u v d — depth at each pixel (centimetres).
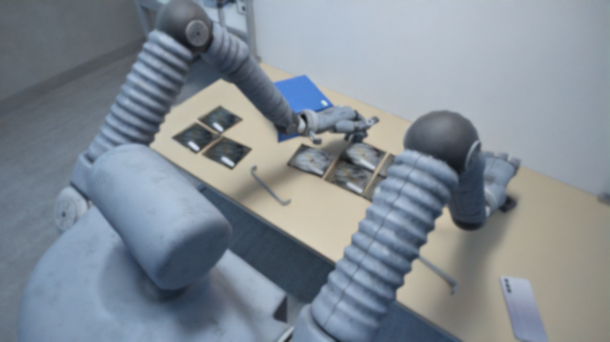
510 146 120.4
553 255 97.5
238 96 147.2
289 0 136.3
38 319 46.6
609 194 110.6
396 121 138.3
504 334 82.1
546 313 85.9
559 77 98.9
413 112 135.0
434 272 92.8
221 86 152.1
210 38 67.6
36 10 235.9
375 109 143.5
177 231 37.6
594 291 90.3
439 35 111.1
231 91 149.6
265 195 109.7
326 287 49.8
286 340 52.5
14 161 213.6
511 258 96.4
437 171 46.1
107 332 45.3
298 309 155.1
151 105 64.9
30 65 247.4
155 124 68.0
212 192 201.0
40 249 172.2
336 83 148.6
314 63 148.8
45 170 209.2
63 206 67.0
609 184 109.1
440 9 106.1
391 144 128.5
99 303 48.0
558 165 114.7
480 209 72.0
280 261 171.4
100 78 281.1
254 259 171.7
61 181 203.5
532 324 83.0
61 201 67.5
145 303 51.9
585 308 87.1
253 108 141.5
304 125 101.4
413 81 126.7
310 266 170.0
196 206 40.7
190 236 38.2
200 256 41.7
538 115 108.6
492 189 88.5
